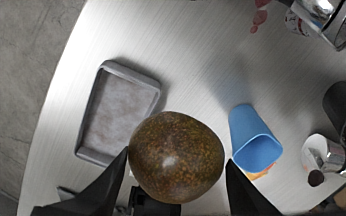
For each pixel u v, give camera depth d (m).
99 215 0.102
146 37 0.307
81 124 0.348
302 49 0.311
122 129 0.385
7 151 1.666
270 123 0.383
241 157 0.318
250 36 0.305
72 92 0.352
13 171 1.804
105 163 0.400
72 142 0.408
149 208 0.293
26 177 0.473
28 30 1.146
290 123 0.383
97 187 0.116
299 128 0.389
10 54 1.218
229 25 0.297
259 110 0.369
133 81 0.315
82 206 0.094
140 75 0.323
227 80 0.341
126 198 0.494
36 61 1.250
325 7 0.174
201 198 0.492
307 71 0.330
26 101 1.399
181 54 0.320
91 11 0.286
